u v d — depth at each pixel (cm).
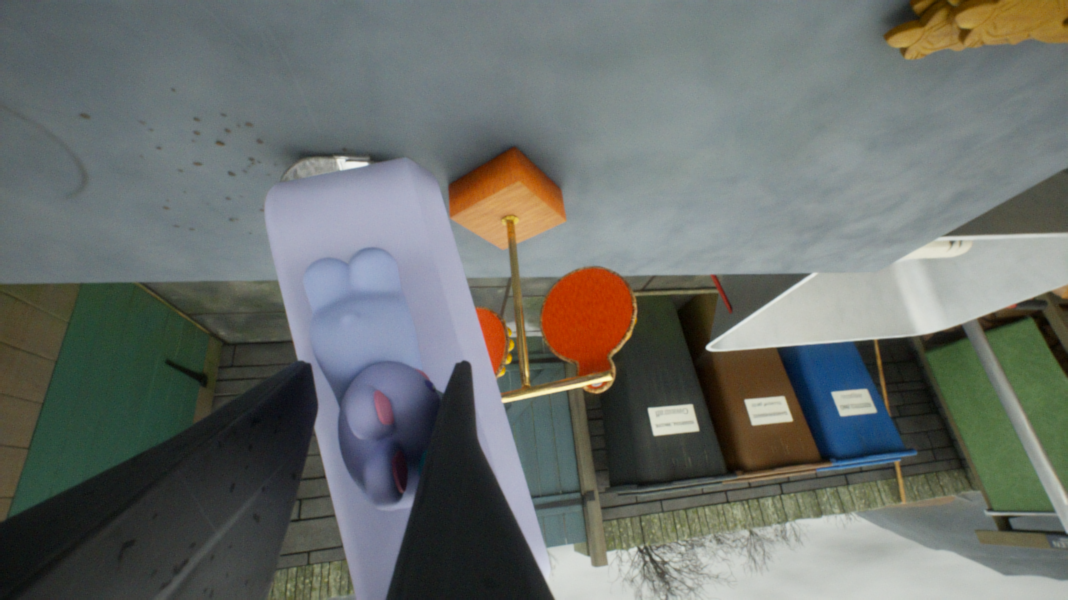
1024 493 219.6
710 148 28.5
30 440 127.8
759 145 28.8
